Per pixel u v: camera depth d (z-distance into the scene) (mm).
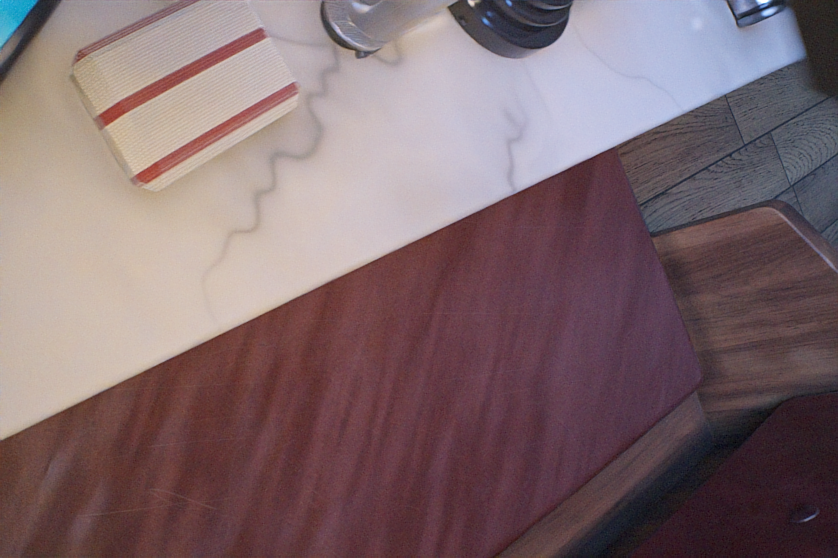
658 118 664
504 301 924
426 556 819
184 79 427
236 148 462
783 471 838
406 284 859
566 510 972
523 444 906
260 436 748
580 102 617
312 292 800
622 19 662
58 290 398
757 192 2089
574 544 970
